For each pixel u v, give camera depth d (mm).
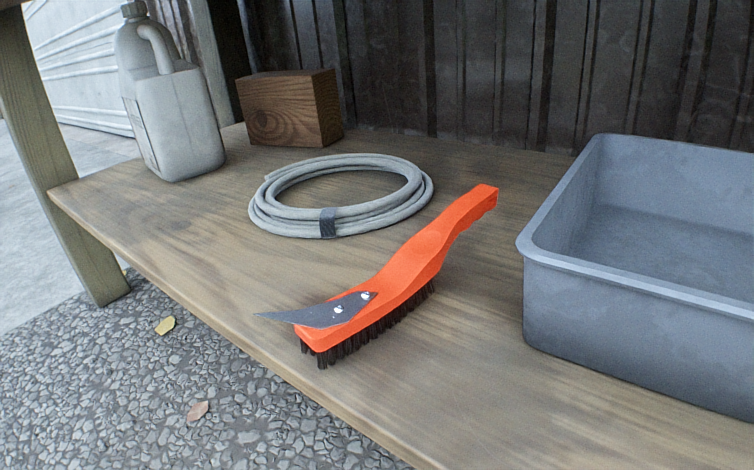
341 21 841
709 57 489
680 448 209
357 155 651
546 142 699
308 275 401
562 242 352
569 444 223
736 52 465
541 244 288
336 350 290
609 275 218
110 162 2041
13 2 555
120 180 736
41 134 711
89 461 548
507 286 358
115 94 2345
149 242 495
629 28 539
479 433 237
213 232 503
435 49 747
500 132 742
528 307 274
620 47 558
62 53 2728
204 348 760
